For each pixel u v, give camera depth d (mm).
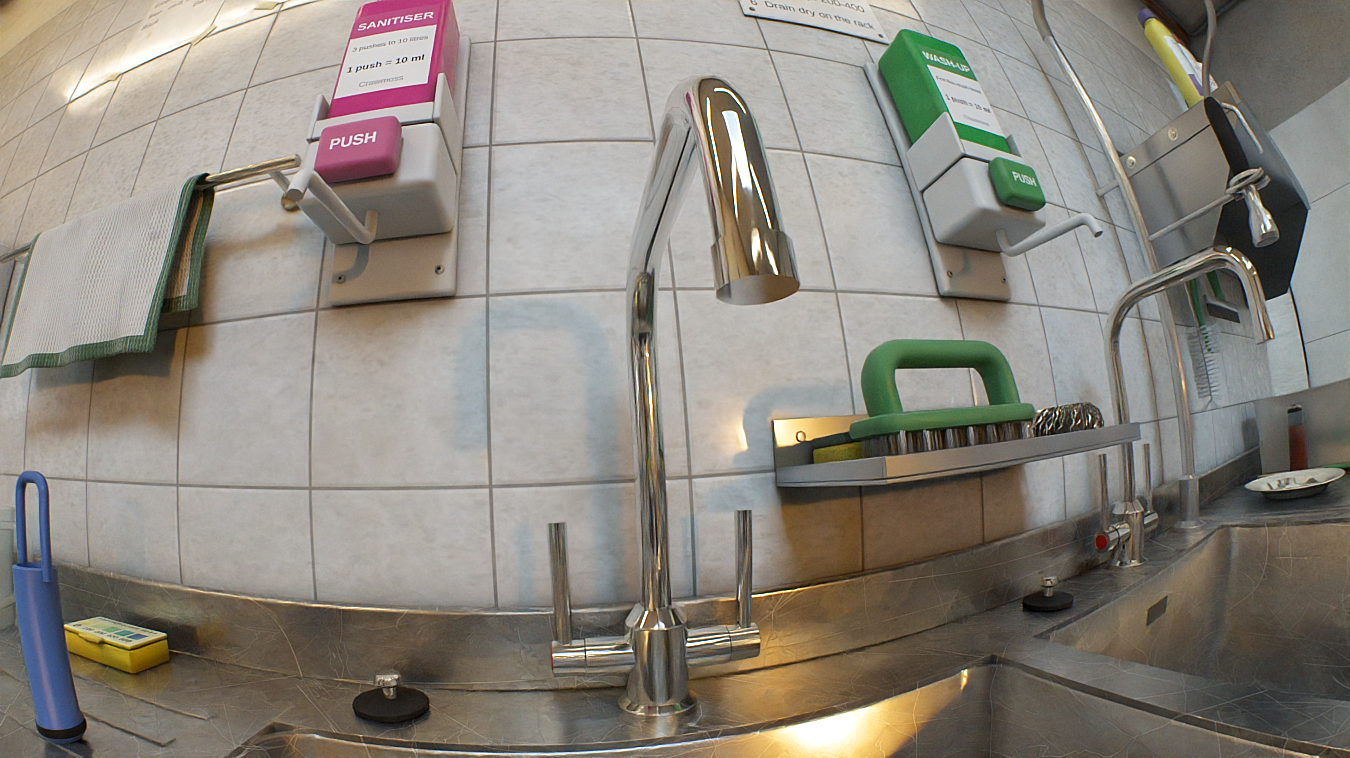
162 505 365
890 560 366
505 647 338
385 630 338
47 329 320
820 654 337
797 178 420
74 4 517
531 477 375
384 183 315
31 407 377
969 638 295
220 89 440
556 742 252
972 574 345
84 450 371
